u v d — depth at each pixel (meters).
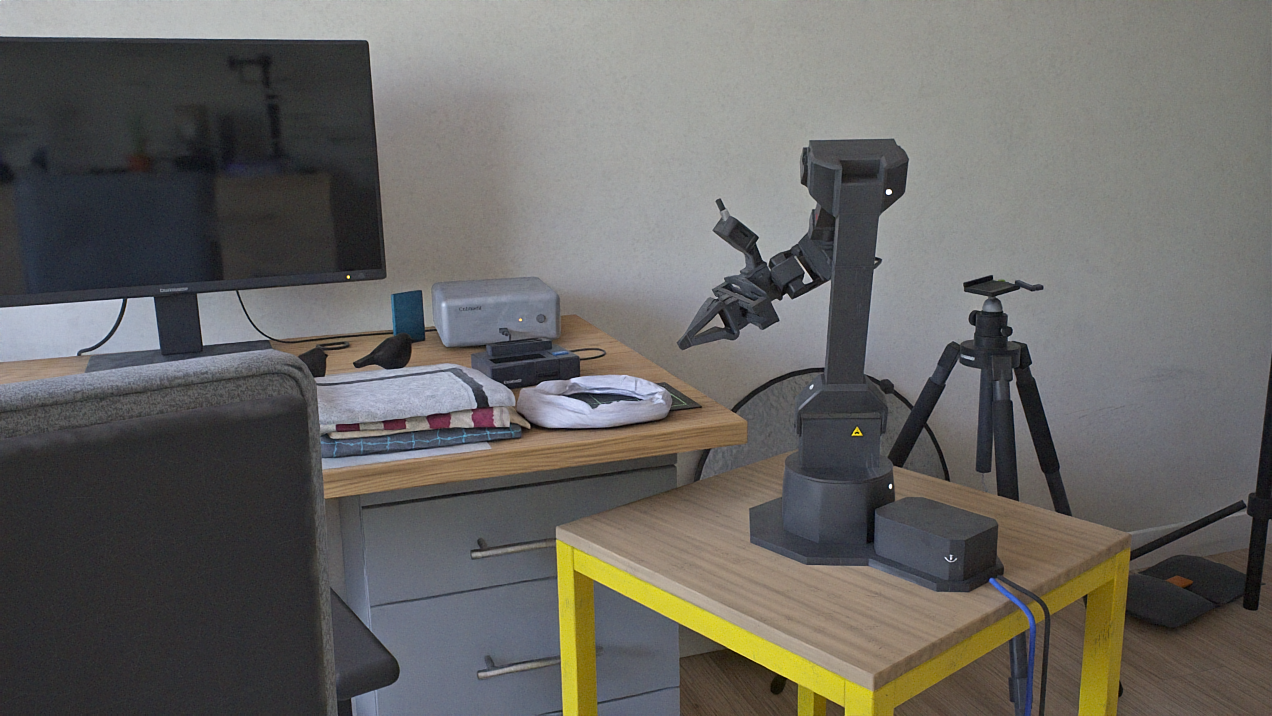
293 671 0.660
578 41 1.913
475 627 1.421
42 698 0.582
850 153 1.100
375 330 1.901
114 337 1.763
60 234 1.534
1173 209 2.442
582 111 1.942
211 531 0.609
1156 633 2.310
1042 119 2.275
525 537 1.418
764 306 1.331
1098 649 1.268
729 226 1.355
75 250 1.545
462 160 1.889
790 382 2.193
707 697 2.090
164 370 0.605
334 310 1.870
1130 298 2.455
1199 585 2.413
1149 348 2.505
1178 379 2.555
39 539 0.560
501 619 1.431
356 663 0.896
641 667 1.519
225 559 0.618
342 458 1.194
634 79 1.962
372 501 1.339
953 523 1.143
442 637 1.408
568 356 1.506
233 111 1.586
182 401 0.609
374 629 1.375
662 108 1.991
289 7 1.746
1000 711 2.027
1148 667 2.174
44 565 0.564
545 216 1.960
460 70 1.856
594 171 1.973
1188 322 2.528
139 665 0.607
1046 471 1.852
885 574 1.150
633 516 1.324
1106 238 2.397
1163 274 2.473
